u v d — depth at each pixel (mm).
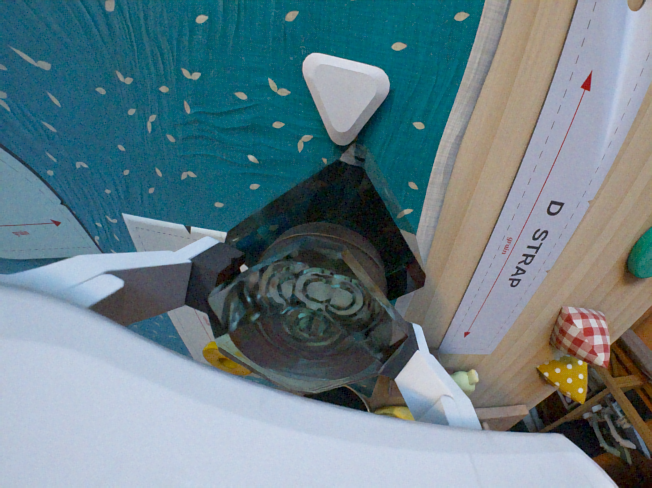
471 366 225
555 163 111
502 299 166
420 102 97
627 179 118
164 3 69
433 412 58
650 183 120
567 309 177
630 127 101
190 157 104
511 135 105
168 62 81
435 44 85
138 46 75
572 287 166
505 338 199
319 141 104
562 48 84
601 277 162
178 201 116
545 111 98
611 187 121
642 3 73
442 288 159
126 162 102
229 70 86
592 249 146
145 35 74
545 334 200
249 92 91
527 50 86
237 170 109
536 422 1432
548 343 210
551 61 88
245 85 89
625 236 141
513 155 110
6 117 85
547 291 167
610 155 109
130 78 81
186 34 76
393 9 78
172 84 86
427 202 123
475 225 132
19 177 100
